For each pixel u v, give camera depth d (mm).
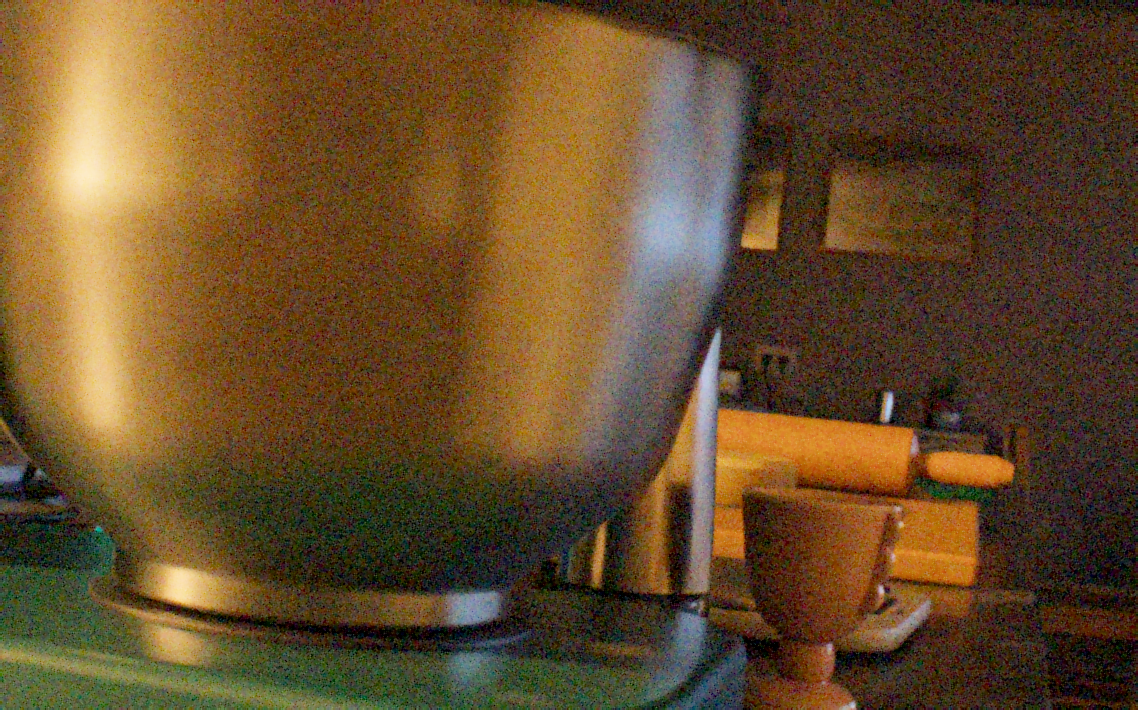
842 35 6990
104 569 567
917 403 6893
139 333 443
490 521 471
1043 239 6815
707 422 666
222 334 437
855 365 6945
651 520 654
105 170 439
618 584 654
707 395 666
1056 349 6794
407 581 484
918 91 6925
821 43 7006
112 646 442
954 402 6657
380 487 451
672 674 487
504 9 436
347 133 429
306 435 442
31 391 468
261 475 447
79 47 444
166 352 442
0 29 467
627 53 454
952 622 912
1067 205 6800
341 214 430
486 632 512
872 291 6940
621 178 457
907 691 699
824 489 1539
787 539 614
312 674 436
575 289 454
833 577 612
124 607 491
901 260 6921
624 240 460
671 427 509
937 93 6910
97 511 489
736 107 495
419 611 490
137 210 436
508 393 452
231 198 430
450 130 434
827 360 6967
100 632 459
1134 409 6728
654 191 465
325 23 428
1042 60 6833
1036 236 6820
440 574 486
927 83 6919
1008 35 6861
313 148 429
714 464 672
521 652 498
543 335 453
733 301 7047
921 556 1074
